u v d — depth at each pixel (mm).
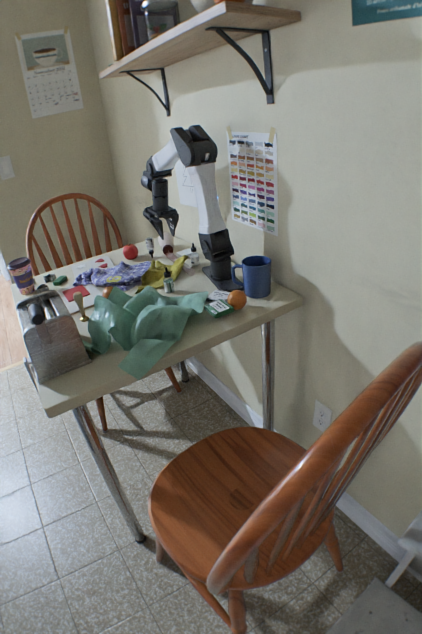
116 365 786
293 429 1274
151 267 1143
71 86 1647
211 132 1066
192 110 1105
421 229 612
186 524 747
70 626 876
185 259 1183
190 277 1143
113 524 1193
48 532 1169
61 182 1833
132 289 1115
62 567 1050
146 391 1823
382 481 932
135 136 1554
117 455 1478
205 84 994
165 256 1331
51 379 764
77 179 1872
